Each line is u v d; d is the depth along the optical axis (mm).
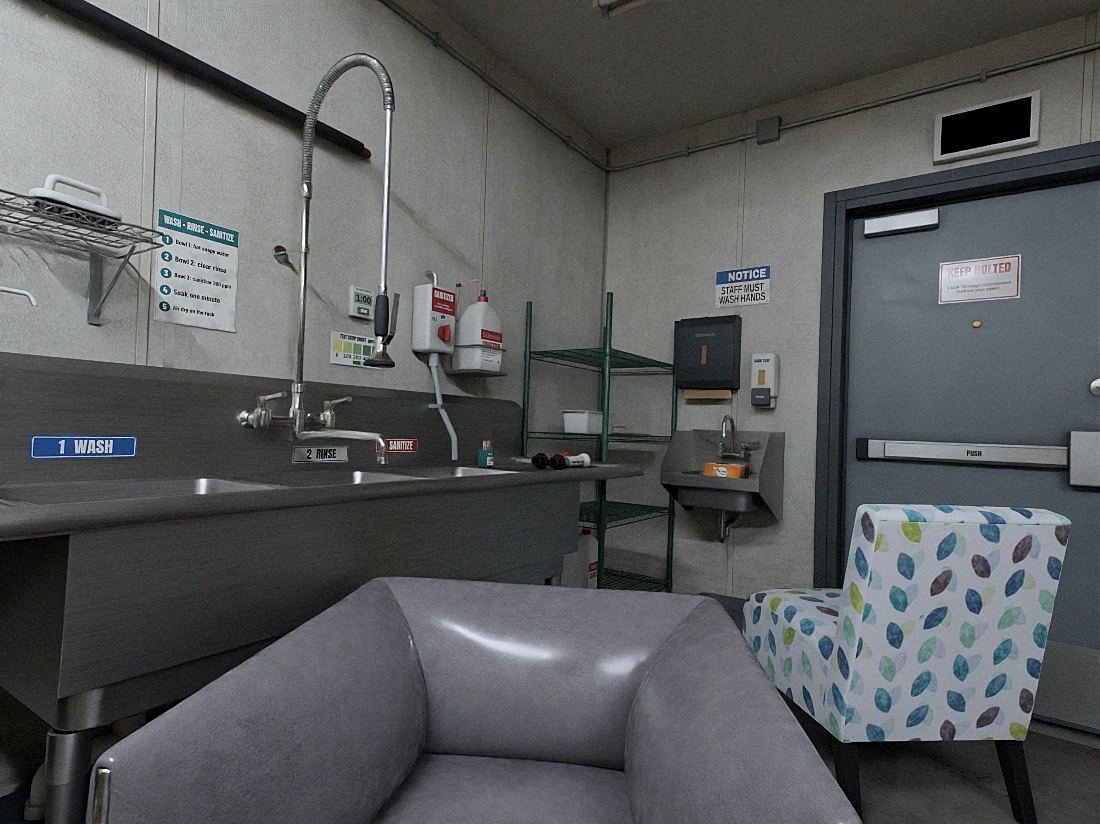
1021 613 1652
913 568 1585
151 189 1512
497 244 2600
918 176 2514
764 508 2815
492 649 1069
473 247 2475
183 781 607
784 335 2795
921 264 2592
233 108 1674
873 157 2620
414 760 983
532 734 1016
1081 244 2311
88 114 1409
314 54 1874
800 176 2785
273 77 1767
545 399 2915
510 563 1656
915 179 2519
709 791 655
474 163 2472
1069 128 2267
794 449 2751
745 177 2928
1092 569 2258
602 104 2918
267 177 1753
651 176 3213
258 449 1677
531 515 1733
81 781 913
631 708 984
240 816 651
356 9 1998
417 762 1044
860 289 2718
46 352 1350
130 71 1476
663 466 2711
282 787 700
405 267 2179
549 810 860
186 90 1577
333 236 1934
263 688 742
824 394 2678
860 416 2697
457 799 877
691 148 3070
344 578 1215
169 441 1494
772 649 2021
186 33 1577
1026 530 1606
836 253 2674
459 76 2394
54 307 1360
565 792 910
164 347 1537
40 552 958
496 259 2596
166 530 947
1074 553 2286
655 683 915
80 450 1350
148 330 1509
